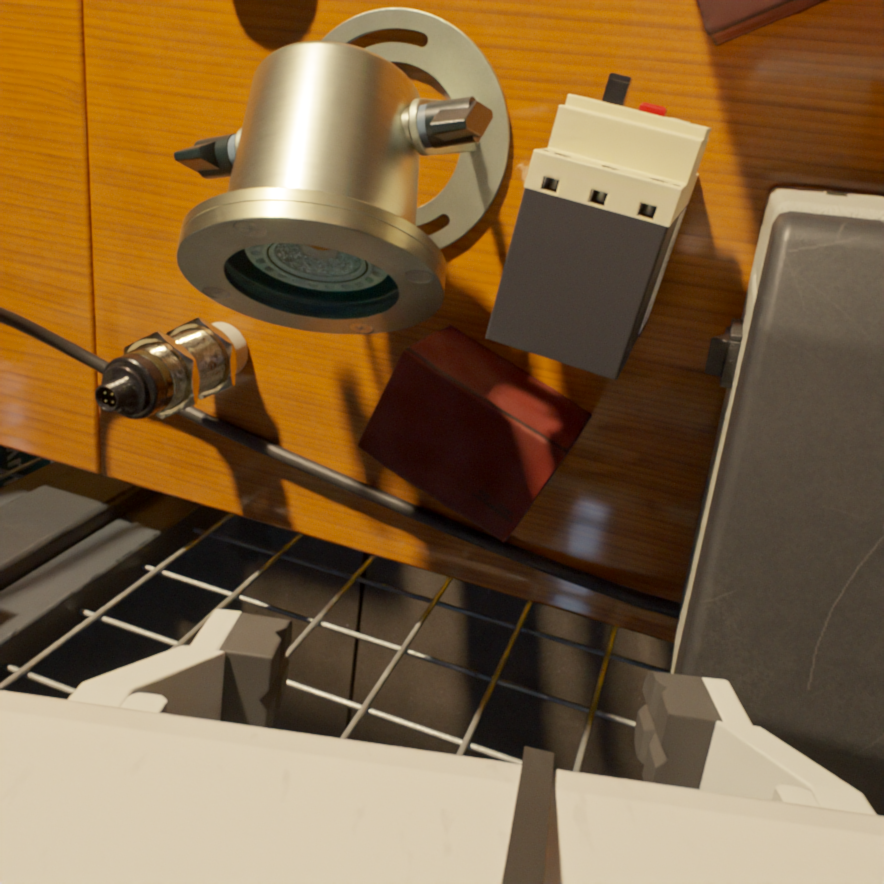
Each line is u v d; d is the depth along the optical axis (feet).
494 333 0.892
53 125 1.323
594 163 0.825
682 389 1.141
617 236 0.818
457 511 1.132
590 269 0.837
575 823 0.328
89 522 1.578
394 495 1.350
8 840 0.283
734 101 1.004
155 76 1.237
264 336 1.328
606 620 1.301
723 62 0.994
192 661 0.452
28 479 1.748
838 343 0.683
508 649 1.468
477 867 0.299
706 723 0.470
